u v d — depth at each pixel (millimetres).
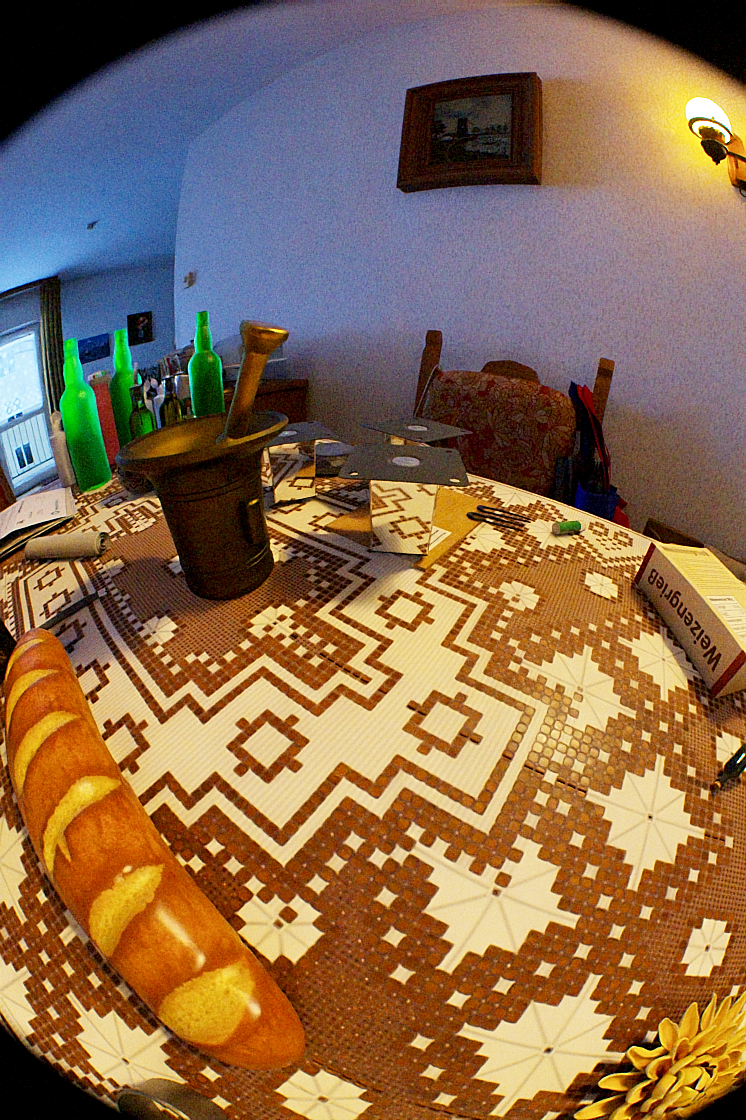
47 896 60
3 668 154
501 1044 51
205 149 580
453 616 271
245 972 63
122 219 1084
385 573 310
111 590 263
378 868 128
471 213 574
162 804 133
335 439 1247
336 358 1053
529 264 606
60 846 65
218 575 250
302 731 185
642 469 747
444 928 105
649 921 91
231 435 208
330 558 324
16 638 192
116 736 157
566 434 661
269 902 107
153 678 198
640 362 611
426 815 153
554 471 706
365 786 163
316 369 1119
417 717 200
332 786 161
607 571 340
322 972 83
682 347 527
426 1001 74
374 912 111
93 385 452
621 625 274
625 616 284
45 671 136
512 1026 59
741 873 93
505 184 476
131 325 2812
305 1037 52
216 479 206
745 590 245
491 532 383
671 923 85
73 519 375
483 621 270
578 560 353
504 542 368
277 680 213
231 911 99
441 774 171
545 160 376
